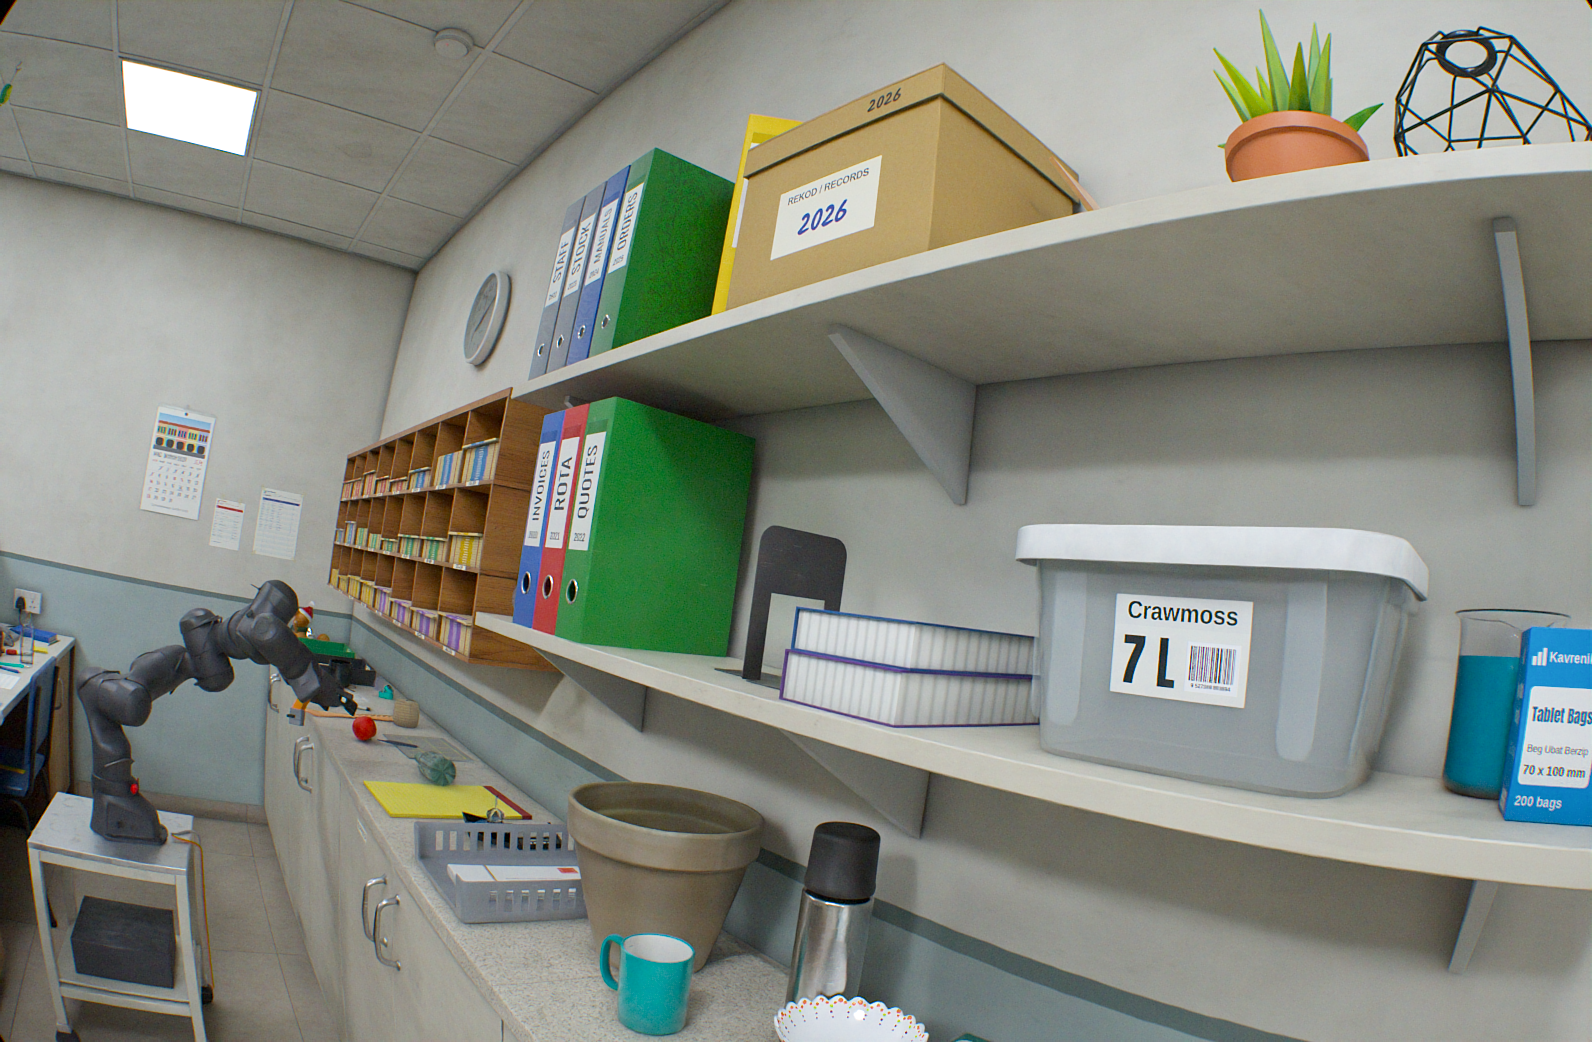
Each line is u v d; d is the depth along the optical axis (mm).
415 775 1639
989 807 847
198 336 2937
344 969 1540
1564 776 300
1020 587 869
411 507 2097
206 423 2989
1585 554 427
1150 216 505
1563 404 452
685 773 1269
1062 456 854
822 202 809
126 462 2734
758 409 1229
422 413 2936
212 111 2018
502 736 1852
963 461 937
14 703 1538
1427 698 525
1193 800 426
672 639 1131
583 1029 758
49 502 2471
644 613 1099
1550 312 420
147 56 1626
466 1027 902
